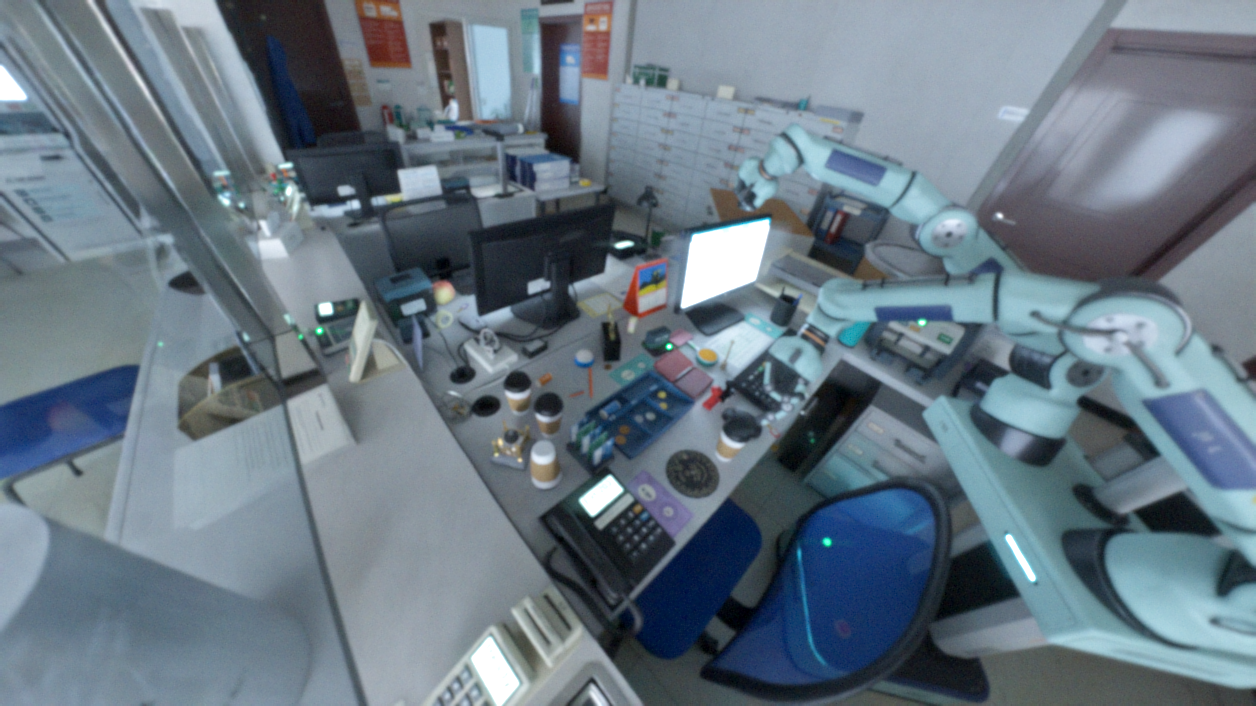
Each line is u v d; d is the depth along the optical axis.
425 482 0.673
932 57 2.124
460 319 1.086
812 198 2.740
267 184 2.000
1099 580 0.459
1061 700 1.011
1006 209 2.242
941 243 0.622
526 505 0.681
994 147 2.085
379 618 0.493
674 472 0.768
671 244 1.912
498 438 0.727
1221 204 1.556
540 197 2.248
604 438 0.739
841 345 1.208
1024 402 0.653
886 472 1.274
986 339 1.144
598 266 1.222
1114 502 0.555
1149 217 1.790
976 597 0.835
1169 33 1.459
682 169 3.538
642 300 1.185
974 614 0.828
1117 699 1.015
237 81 1.888
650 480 0.749
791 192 2.818
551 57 4.653
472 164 3.358
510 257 0.920
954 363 1.039
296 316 1.030
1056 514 0.568
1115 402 2.091
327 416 0.729
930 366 1.112
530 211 2.272
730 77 3.150
